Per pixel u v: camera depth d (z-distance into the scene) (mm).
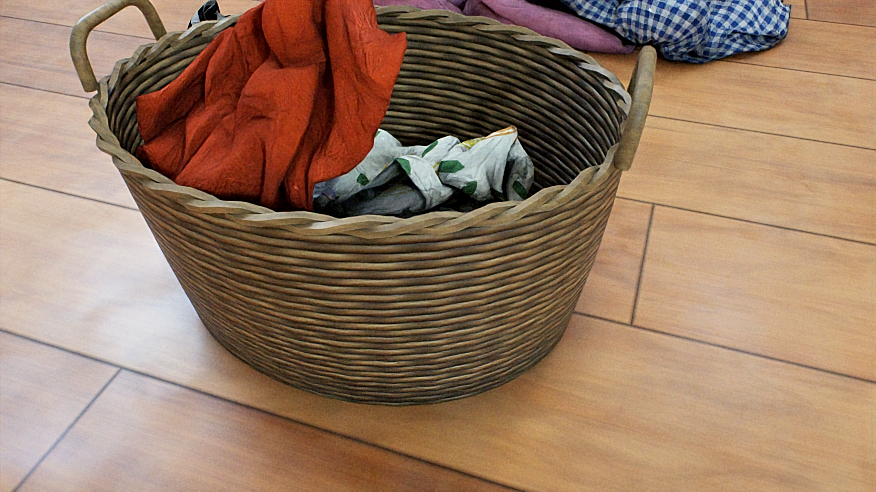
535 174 680
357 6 464
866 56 1028
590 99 577
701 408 565
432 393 561
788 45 1061
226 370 605
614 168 467
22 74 1039
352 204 573
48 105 966
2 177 835
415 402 570
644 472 523
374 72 435
